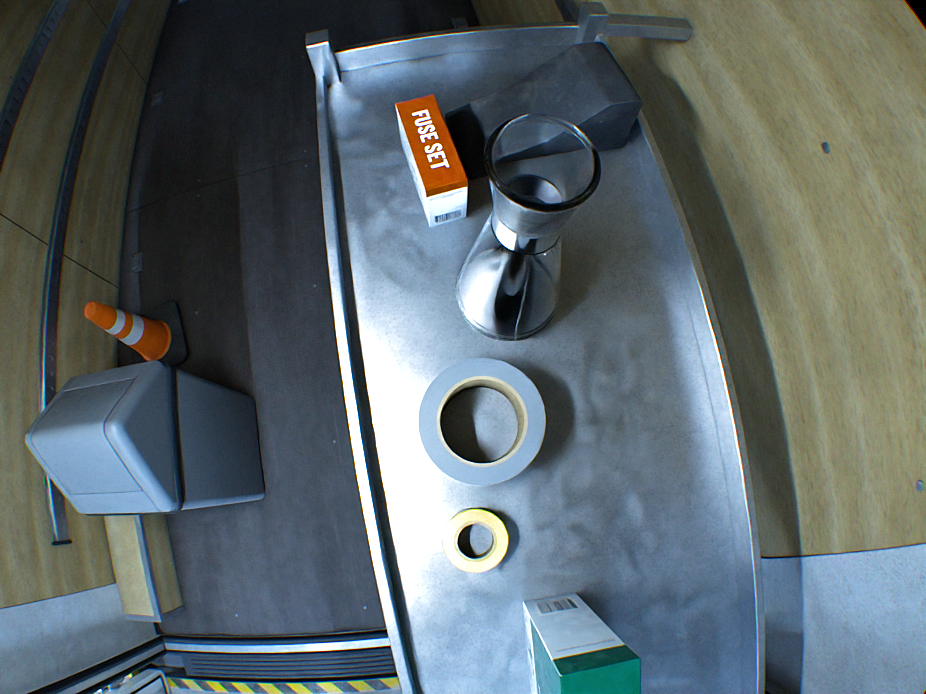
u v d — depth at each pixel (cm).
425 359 51.9
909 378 32.0
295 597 159.9
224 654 153.9
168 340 176.0
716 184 65.9
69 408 94.9
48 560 109.8
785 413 58.8
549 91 51.4
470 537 48.3
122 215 189.1
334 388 174.8
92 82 154.1
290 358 177.2
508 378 46.6
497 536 46.5
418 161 47.7
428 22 210.4
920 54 19.4
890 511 35.4
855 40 26.3
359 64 59.1
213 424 135.5
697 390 50.9
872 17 22.7
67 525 124.7
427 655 45.7
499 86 59.0
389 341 52.3
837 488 46.3
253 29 213.6
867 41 24.8
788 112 41.8
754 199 56.0
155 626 156.0
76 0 129.1
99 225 169.8
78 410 93.5
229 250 186.3
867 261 35.9
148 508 102.1
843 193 37.0
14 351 113.7
